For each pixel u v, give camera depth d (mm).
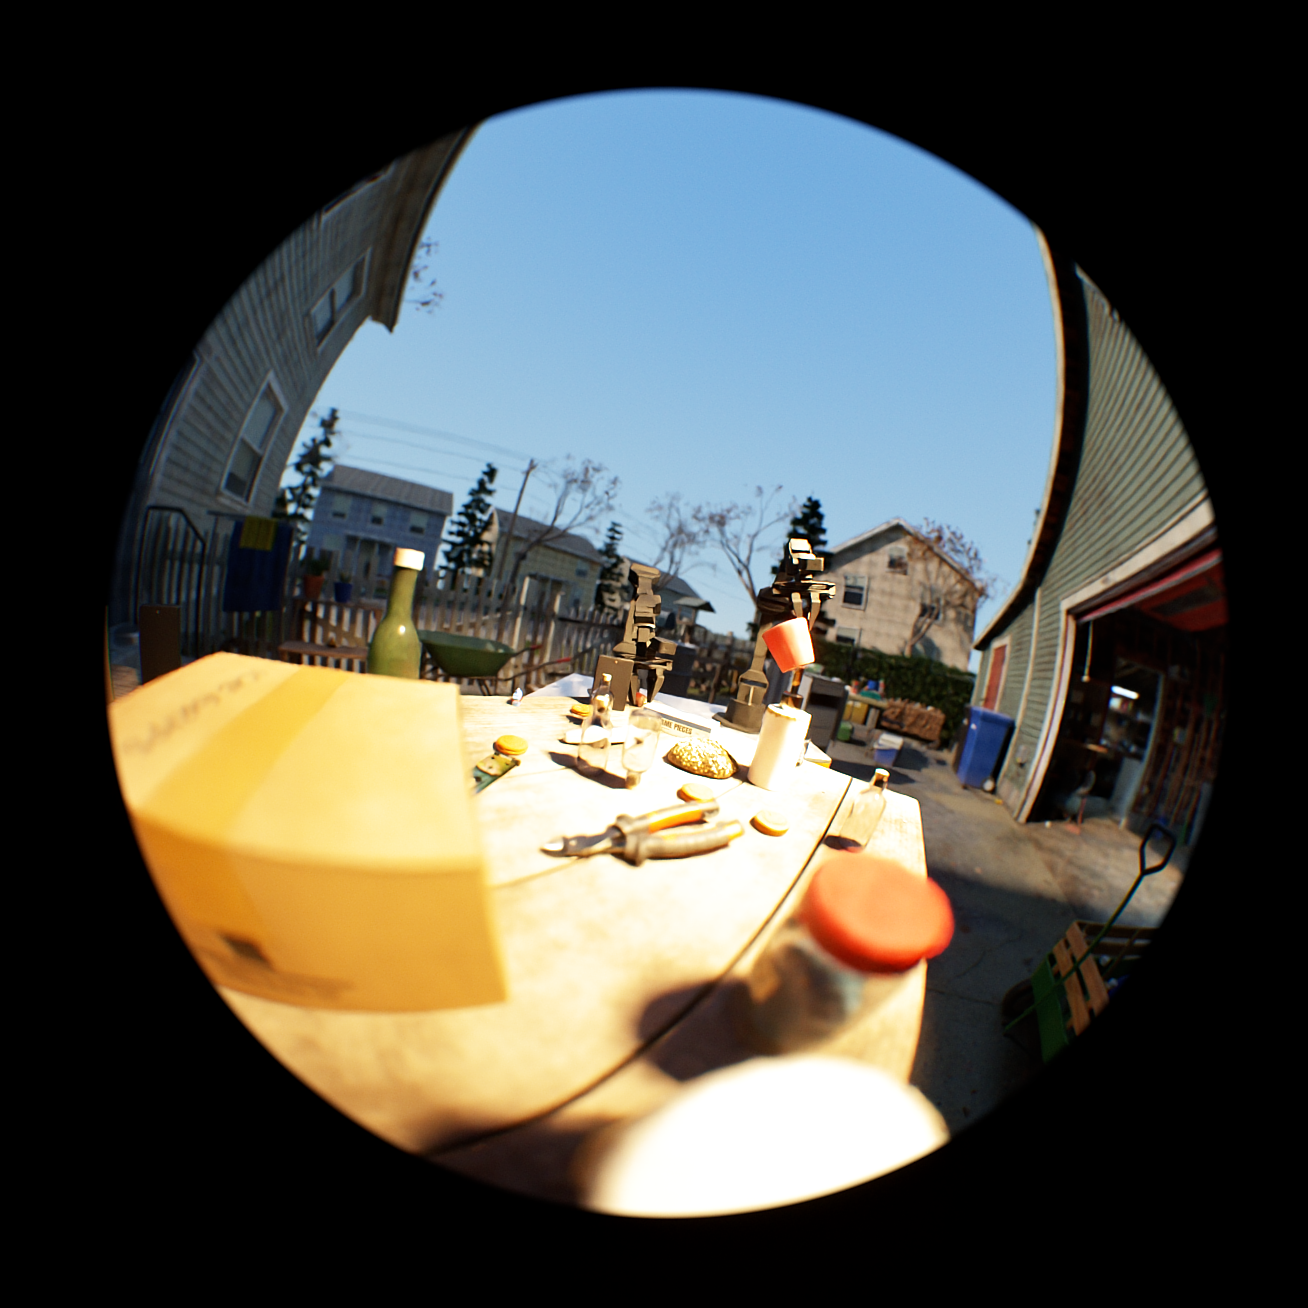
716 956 145
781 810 372
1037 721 1713
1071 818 1257
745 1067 62
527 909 154
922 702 5103
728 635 6068
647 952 143
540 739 441
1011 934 464
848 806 398
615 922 164
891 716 5070
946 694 4769
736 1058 68
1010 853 1085
